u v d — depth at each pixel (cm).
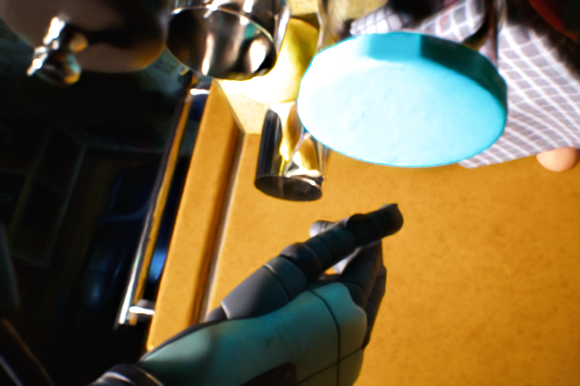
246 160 58.0
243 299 21.8
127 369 19.2
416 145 19.6
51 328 275.1
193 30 29.2
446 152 19.8
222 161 58.7
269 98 36.9
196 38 29.3
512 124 34.1
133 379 18.6
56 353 268.7
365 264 25.1
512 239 49.3
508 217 50.2
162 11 14.9
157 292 232.9
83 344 270.7
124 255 217.9
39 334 283.0
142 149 310.6
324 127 19.6
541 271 47.6
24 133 299.8
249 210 55.6
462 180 52.5
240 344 20.3
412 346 47.3
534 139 36.2
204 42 29.6
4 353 13.4
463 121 17.4
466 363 45.8
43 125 298.7
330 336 21.9
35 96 264.1
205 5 23.3
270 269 22.8
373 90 16.6
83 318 277.6
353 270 24.6
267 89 36.0
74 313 276.0
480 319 47.1
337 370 23.0
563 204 49.6
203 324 21.1
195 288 53.5
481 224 50.4
